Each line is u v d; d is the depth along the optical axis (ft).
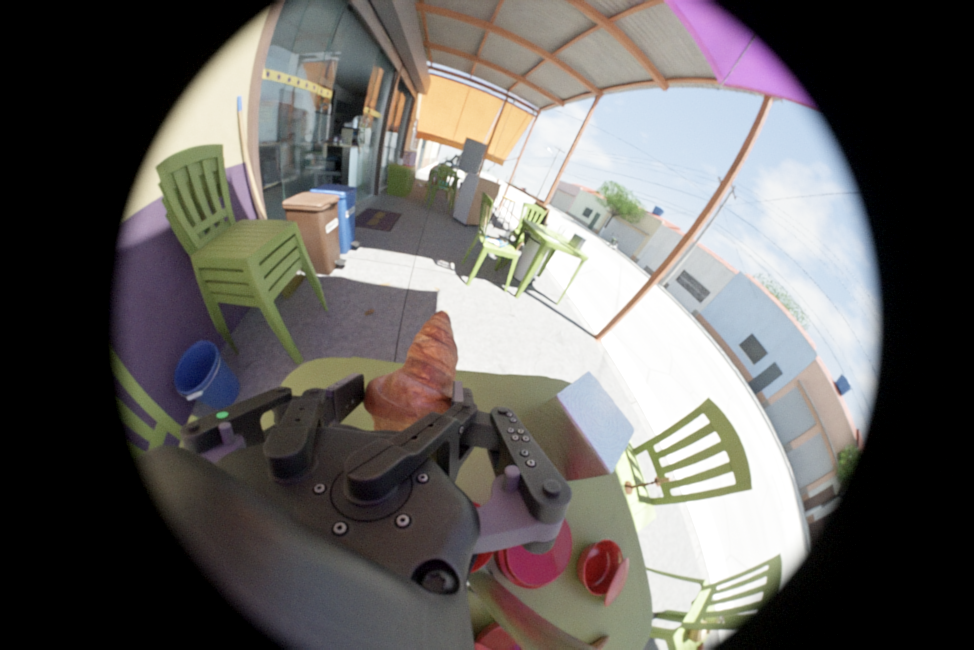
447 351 0.460
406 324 4.126
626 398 5.107
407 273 5.446
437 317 0.522
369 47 3.568
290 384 0.717
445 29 3.957
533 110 11.566
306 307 3.286
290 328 2.822
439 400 0.396
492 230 11.981
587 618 0.323
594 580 0.490
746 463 0.917
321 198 3.100
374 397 0.336
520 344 5.084
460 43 5.197
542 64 5.570
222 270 1.143
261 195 2.043
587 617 0.328
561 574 0.524
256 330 2.395
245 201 1.768
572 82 6.442
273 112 4.262
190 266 0.928
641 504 1.598
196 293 1.127
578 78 5.453
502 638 0.243
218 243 1.093
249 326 2.345
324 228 3.331
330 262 4.031
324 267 3.941
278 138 7.627
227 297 1.366
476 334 4.740
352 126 6.102
